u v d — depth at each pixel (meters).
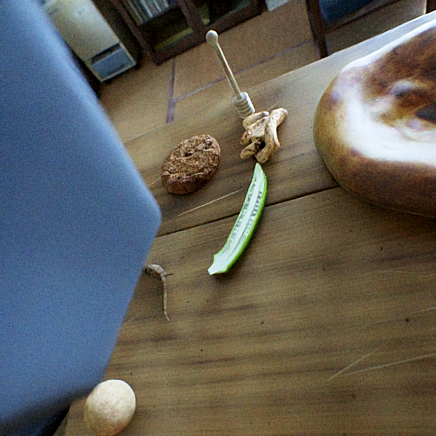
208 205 0.347
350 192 0.256
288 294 0.260
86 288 0.097
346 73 0.301
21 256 0.067
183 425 0.244
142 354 0.291
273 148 0.330
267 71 1.602
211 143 0.380
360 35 1.435
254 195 0.312
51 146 0.066
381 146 0.248
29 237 0.068
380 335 0.217
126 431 0.261
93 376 0.111
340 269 0.251
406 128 0.265
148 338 0.296
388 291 0.229
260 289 0.273
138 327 0.308
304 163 0.319
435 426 0.183
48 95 0.061
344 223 0.269
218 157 0.368
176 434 0.243
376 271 0.239
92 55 2.167
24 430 0.919
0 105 0.052
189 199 0.365
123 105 2.108
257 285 0.276
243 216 0.306
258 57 1.700
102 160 0.085
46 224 0.072
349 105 0.283
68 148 0.071
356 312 0.231
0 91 0.051
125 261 0.117
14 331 0.070
